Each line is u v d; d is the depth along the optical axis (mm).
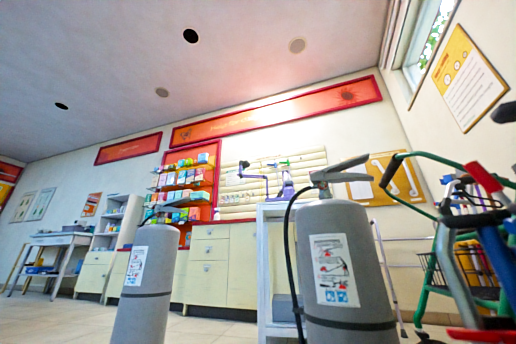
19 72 2982
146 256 866
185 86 3211
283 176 1750
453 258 306
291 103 3115
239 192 2789
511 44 993
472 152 1369
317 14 2279
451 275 299
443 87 1528
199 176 2855
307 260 522
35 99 3474
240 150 3118
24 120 3987
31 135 4455
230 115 3494
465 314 280
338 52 2688
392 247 1947
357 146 2482
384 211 2095
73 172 4606
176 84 3176
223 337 1349
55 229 3969
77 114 3822
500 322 273
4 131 4322
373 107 2620
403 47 2161
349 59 2780
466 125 1363
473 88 1252
